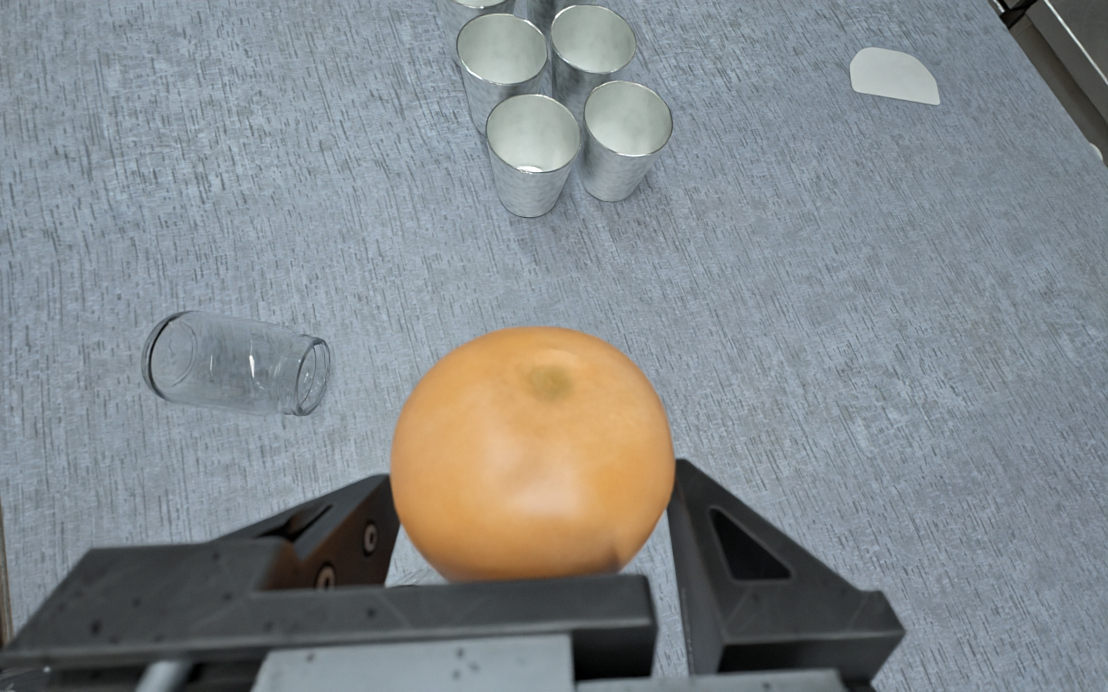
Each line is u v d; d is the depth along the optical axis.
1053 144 0.679
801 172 0.606
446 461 0.094
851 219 0.595
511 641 0.065
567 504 0.092
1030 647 0.477
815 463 0.501
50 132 0.492
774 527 0.104
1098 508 0.529
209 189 0.497
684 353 0.516
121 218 0.477
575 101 0.531
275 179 0.510
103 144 0.496
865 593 0.091
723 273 0.550
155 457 0.423
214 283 0.471
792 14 0.683
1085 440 0.551
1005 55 0.718
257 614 0.067
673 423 0.493
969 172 0.643
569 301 0.515
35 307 0.444
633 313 0.521
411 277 0.500
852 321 0.555
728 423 0.501
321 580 0.086
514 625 0.064
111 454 0.419
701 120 0.608
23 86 0.502
